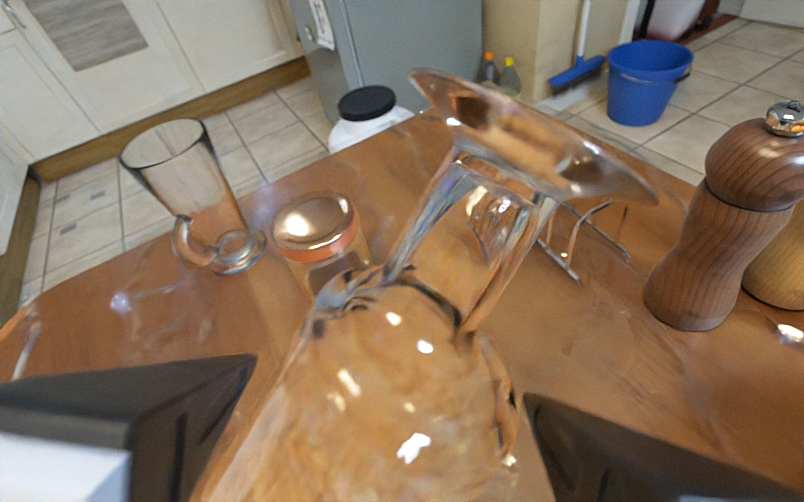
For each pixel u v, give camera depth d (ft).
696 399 0.868
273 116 7.610
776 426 0.808
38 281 5.407
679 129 5.314
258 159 6.614
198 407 0.253
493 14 5.562
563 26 5.192
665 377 0.911
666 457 0.240
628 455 0.234
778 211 0.706
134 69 6.905
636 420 0.861
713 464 0.238
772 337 0.930
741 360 0.907
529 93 5.696
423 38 5.184
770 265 0.938
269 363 1.113
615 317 1.032
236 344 1.176
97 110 6.965
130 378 0.246
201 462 0.271
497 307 1.113
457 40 5.461
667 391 0.890
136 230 5.830
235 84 8.012
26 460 0.169
